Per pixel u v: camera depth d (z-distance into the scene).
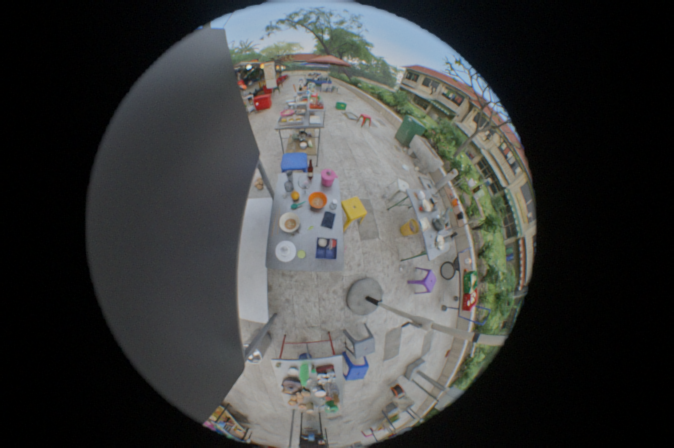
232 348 0.286
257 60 1.557
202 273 0.273
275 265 0.835
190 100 0.110
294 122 1.061
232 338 0.317
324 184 1.039
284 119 1.094
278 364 0.529
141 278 0.068
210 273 0.313
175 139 0.131
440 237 0.910
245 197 0.608
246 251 1.138
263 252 1.143
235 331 0.357
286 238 0.904
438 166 1.550
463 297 0.679
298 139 1.706
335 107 2.996
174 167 0.158
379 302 0.859
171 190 0.164
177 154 0.155
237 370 0.234
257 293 1.002
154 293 0.090
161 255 0.135
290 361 0.559
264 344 0.810
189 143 0.183
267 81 2.712
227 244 0.442
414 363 0.657
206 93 0.146
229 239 0.460
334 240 0.847
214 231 0.359
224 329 0.294
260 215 1.273
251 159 0.623
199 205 0.278
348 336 0.928
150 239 0.109
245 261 1.103
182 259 0.202
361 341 0.788
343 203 1.265
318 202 0.990
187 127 0.152
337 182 1.089
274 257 0.854
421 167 1.890
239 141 0.452
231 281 0.436
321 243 0.841
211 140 0.269
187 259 0.221
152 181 0.103
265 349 0.766
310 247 0.886
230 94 0.252
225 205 0.428
